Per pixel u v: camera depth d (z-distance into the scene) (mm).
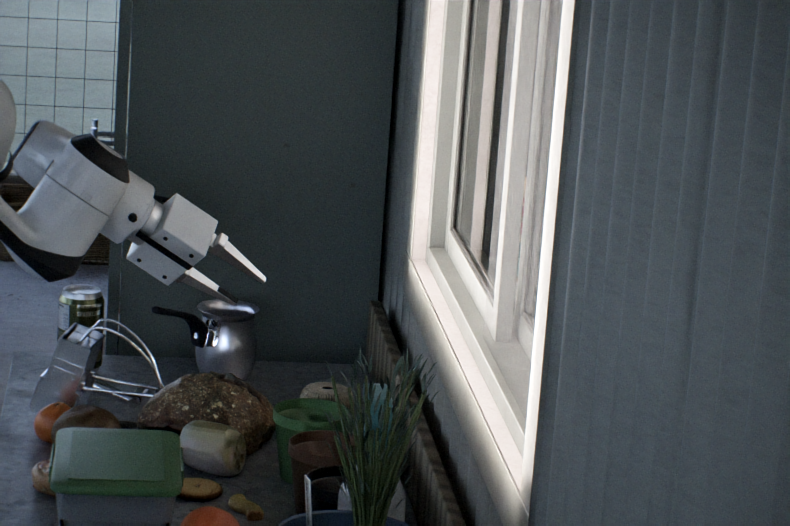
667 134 1704
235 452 2862
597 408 1913
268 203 3452
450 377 2714
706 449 1590
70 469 2576
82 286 3274
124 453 2643
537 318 2174
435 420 2870
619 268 1876
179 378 3001
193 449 2861
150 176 3422
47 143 2803
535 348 2178
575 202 2033
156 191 3429
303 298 3494
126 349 3485
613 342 1890
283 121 3423
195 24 3373
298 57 3402
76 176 2748
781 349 1417
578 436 1996
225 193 3441
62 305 3232
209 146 3421
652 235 1730
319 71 3410
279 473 2907
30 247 2734
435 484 2618
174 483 2559
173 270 2929
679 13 1682
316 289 3493
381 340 3214
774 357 1422
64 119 9989
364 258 3489
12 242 2714
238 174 3436
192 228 2897
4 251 7391
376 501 2286
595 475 1923
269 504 2793
